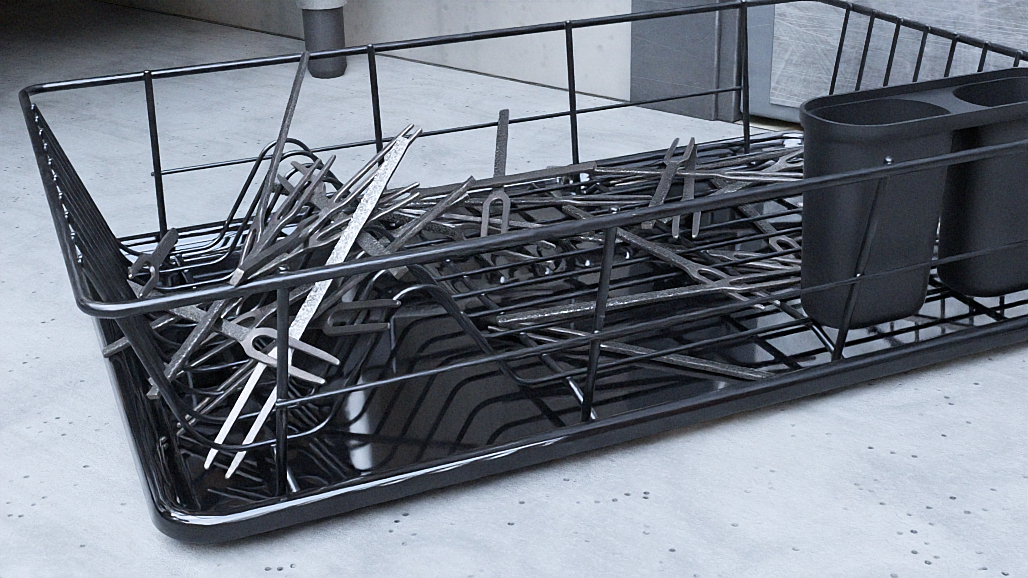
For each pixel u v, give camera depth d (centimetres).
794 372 52.4
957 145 55.8
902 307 55.3
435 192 68.3
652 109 95.0
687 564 43.6
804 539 44.7
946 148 52.8
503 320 56.4
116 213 77.2
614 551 44.4
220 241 69.9
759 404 51.6
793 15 85.5
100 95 102.8
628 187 78.6
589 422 49.0
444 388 55.2
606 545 44.7
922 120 51.2
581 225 44.6
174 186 81.6
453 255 43.0
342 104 98.5
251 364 52.3
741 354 57.5
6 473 50.1
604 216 45.0
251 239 61.7
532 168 83.1
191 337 51.5
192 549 45.1
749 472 48.8
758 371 55.3
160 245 62.4
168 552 45.0
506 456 47.5
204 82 105.8
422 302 63.6
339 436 51.7
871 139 50.8
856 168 51.6
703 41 90.1
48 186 49.6
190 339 51.4
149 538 45.8
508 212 64.3
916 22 72.4
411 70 107.8
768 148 82.5
